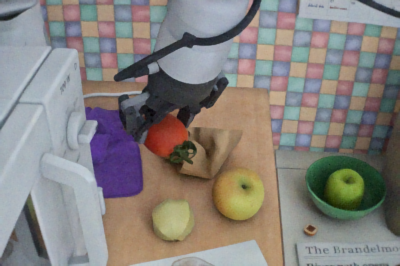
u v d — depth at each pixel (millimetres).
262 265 587
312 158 1002
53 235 447
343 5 817
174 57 461
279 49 890
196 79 481
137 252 602
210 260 594
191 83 487
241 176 628
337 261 771
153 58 425
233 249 609
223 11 404
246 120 847
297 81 928
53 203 446
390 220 829
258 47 891
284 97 951
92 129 493
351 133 991
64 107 468
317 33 865
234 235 630
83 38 902
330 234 829
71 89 487
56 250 457
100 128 744
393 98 933
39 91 427
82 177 414
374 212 872
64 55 485
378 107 948
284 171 968
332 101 948
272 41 882
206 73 476
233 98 904
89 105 877
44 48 494
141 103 540
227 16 408
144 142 626
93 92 914
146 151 771
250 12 420
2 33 669
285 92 944
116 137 777
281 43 883
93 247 469
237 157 763
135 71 435
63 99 463
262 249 610
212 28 417
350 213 787
